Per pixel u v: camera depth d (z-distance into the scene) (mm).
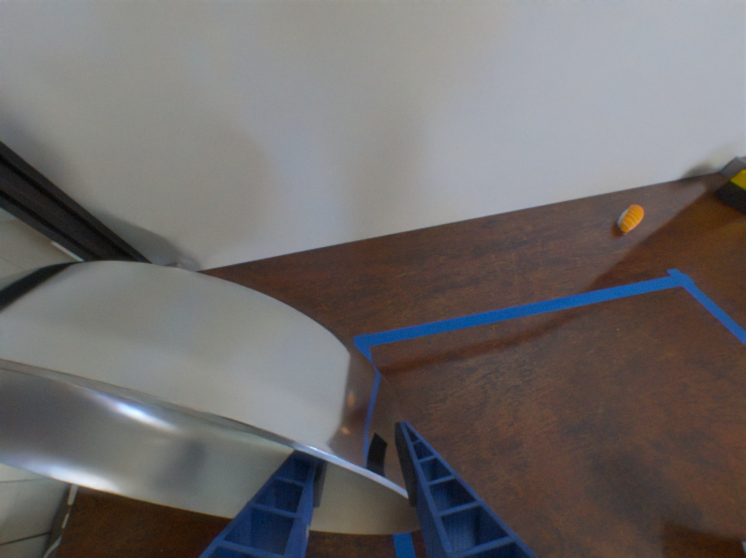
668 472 284
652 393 328
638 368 346
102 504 301
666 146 465
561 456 299
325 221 453
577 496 278
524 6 268
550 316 395
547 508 275
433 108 334
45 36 221
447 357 371
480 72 310
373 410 104
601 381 340
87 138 287
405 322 405
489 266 455
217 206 388
